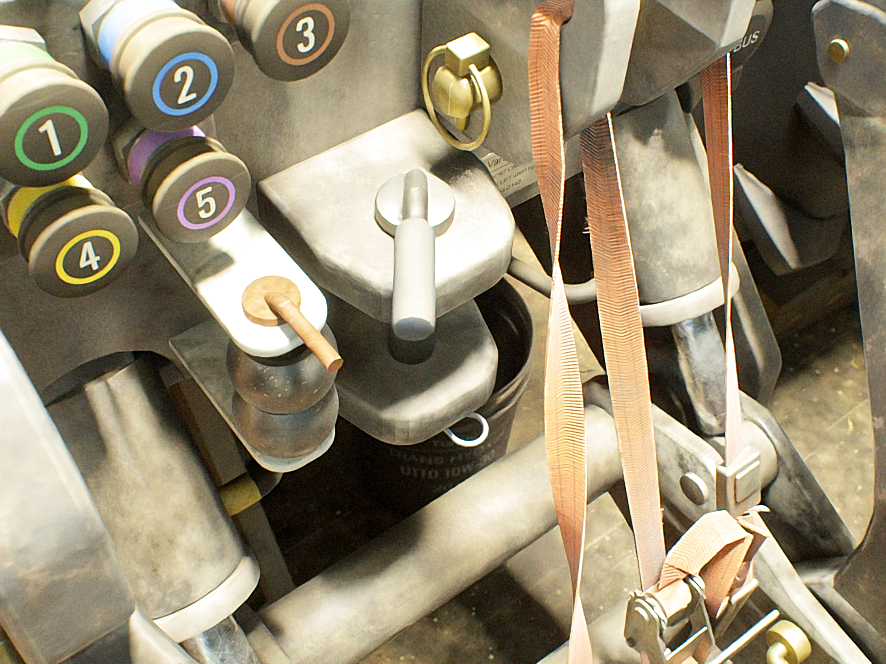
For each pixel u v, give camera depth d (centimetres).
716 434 103.0
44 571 42.4
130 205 61.5
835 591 97.0
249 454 194.7
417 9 67.6
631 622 88.9
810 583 99.6
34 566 41.9
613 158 64.2
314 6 52.3
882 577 90.8
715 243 95.5
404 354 75.9
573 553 79.0
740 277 104.0
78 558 43.2
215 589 76.5
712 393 100.6
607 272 70.0
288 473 193.8
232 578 77.2
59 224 51.7
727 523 86.3
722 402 100.9
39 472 41.1
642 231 93.5
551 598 181.5
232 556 77.8
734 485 87.4
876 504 88.3
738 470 86.8
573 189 116.9
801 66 148.4
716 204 74.5
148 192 55.9
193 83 50.9
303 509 189.6
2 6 49.0
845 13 78.4
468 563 101.2
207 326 74.2
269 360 61.5
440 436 164.3
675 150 92.2
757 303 105.0
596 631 100.8
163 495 73.8
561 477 75.9
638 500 81.1
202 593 75.7
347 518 188.9
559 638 177.4
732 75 85.3
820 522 102.3
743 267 104.1
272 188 68.3
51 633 45.4
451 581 100.6
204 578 75.6
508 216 67.8
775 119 156.9
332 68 66.4
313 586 97.9
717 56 64.1
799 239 169.7
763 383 106.7
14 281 62.0
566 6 58.3
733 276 96.8
